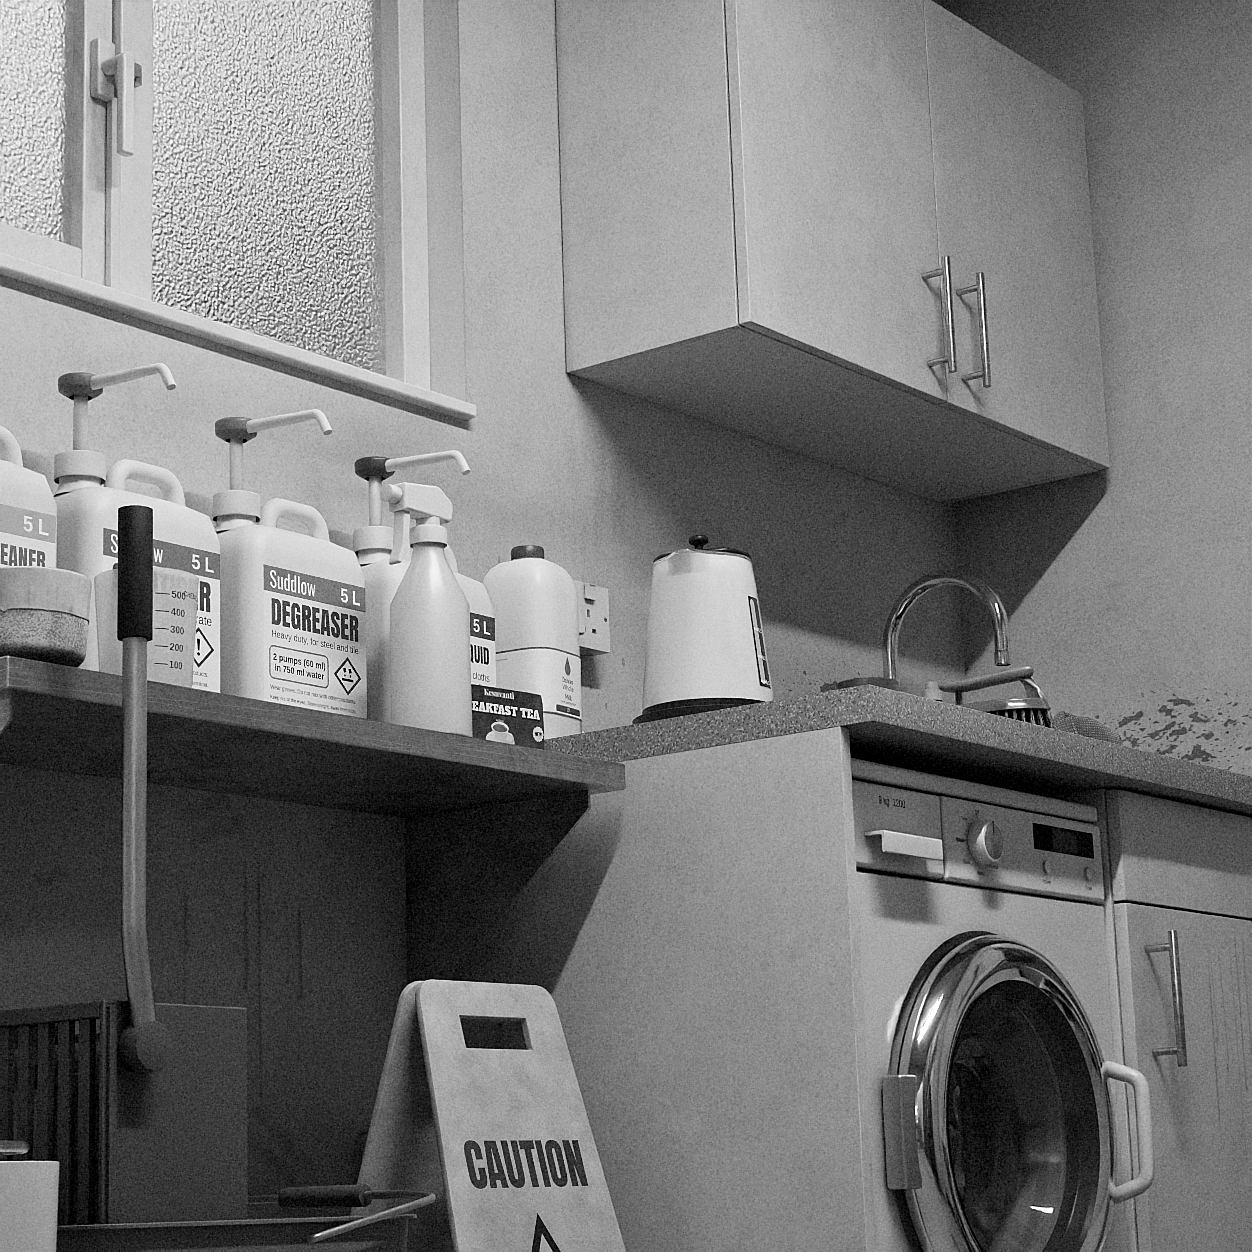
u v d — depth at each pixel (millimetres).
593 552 3556
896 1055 2930
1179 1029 3317
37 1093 2355
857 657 4035
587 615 3467
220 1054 2421
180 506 2782
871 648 4070
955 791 3097
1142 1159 3148
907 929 2972
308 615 2888
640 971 3005
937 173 3838
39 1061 2359
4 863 2699
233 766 2776
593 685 3511
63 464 2726
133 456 2926
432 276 3467
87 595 2458
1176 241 4161
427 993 2807
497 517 3408
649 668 3154
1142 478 4137
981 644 4273
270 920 2980
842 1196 2798
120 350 2936
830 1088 2827
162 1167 2343
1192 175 4160
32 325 2841
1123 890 3348
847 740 2894
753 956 2913
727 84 3470
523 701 2989
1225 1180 3440
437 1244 2885
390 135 3481
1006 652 3840
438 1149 2731
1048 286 4059
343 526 3176
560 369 3561
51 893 2741
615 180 3563
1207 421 4082
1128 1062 3310
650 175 3526
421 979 3124
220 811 2946
